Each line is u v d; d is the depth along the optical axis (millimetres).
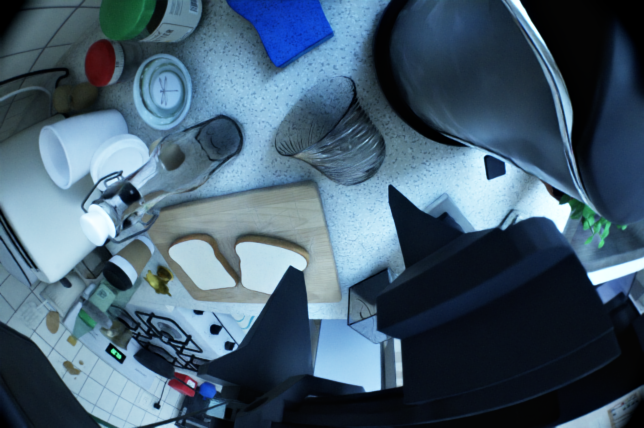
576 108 97
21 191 177
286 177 294
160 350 878
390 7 153
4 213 157
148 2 107
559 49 94
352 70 212
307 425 56
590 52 63
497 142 89
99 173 222
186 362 858
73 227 271
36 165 200
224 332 797
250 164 289
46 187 221
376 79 210
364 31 186
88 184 302
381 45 179
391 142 251
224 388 107
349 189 292
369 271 367
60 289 512
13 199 164
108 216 111
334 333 1551
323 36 175
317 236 318
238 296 424
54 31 120
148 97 235
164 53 210
